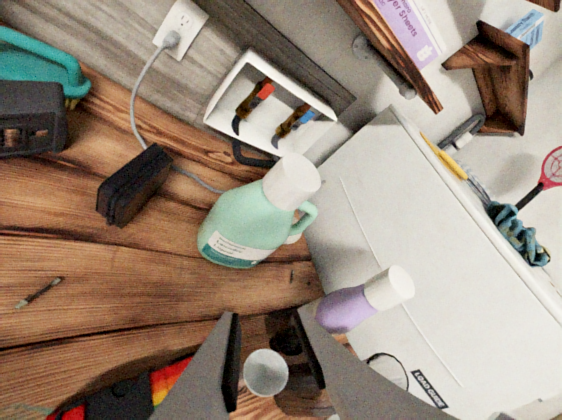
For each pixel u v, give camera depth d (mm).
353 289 239
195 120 313
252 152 456
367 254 378
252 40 312
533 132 1055
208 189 270
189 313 101
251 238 200
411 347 250
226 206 189
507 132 1018
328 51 434
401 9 292
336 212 455
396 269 248
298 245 380
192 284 133
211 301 139
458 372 199
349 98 538
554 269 704
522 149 1039
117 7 104
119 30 122
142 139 169
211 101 295
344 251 399
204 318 112
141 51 168
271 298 228
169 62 219
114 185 82
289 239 332
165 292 93
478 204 457
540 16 583
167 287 100
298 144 496
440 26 557
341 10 390
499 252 297
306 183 224
